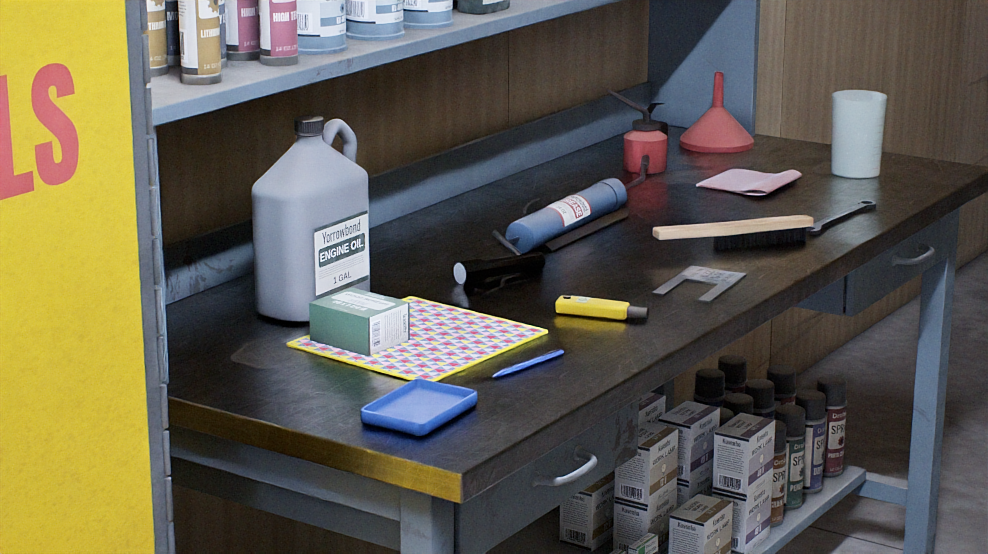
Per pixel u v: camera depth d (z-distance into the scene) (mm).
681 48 4121
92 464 2283
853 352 5394
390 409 2588
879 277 3575
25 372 2169
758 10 4013
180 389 2668
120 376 2298
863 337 5514
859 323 5509
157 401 2358
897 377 5207
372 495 2515
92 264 2228
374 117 3452
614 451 2830
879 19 5264
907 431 4842
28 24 2087
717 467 3673
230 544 3315
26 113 2106
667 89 4164
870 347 5434
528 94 3863
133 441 2336
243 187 3188
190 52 2685
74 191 2185
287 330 2904
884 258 3580
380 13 3004
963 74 5868
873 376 5214
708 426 3740
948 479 4559
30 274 2150
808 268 3204
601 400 2655
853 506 4413
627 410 2842
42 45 2109
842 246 3325
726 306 3015
